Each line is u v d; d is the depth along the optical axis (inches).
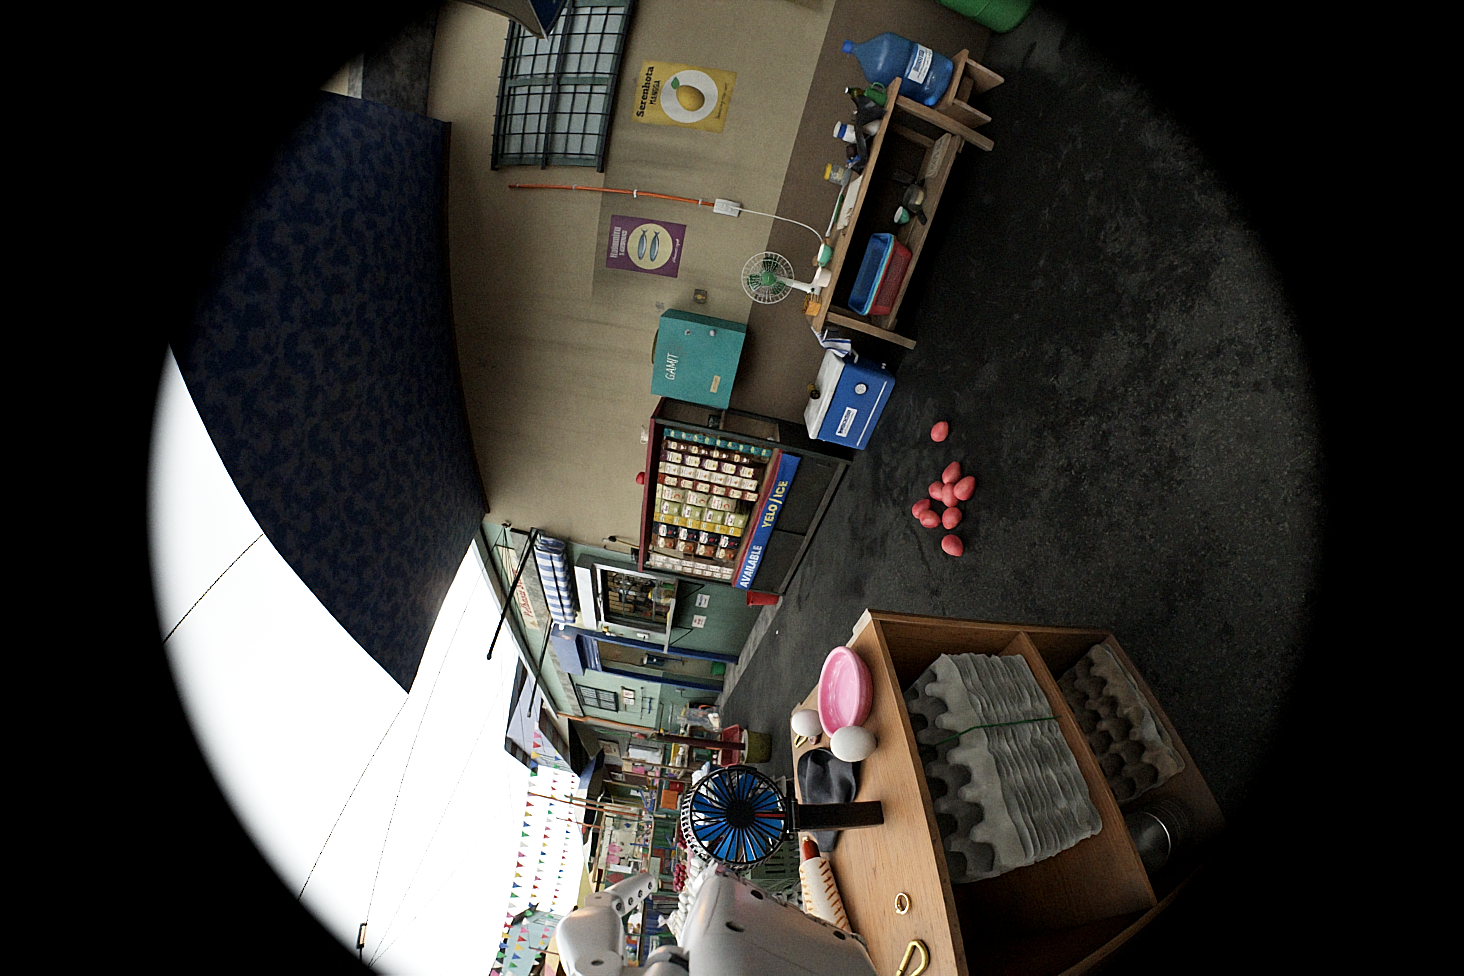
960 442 47.59
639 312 77.39
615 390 89.96
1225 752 9.72
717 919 3.17
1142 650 18.32
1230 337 12.89
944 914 7.12
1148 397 20.58
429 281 59.91
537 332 79.48
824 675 19.75
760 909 3.68
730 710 165.84
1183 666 14.74
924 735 16.12
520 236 64.41
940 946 6.48
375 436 54.64
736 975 2.20
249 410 24.60
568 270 70.42
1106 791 10.58
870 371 69.24
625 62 42.35
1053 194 29.07
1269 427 10.67
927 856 9.07
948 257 53.73
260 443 27.46
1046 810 10.78
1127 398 22.70
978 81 36.01
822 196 60.51
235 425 22.85
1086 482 26.78
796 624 102.54
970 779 13.94
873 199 59.94
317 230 26.08
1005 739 13.69
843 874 12.92
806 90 46.57
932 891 8.06
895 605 56.45
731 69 44.25
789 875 34.54
